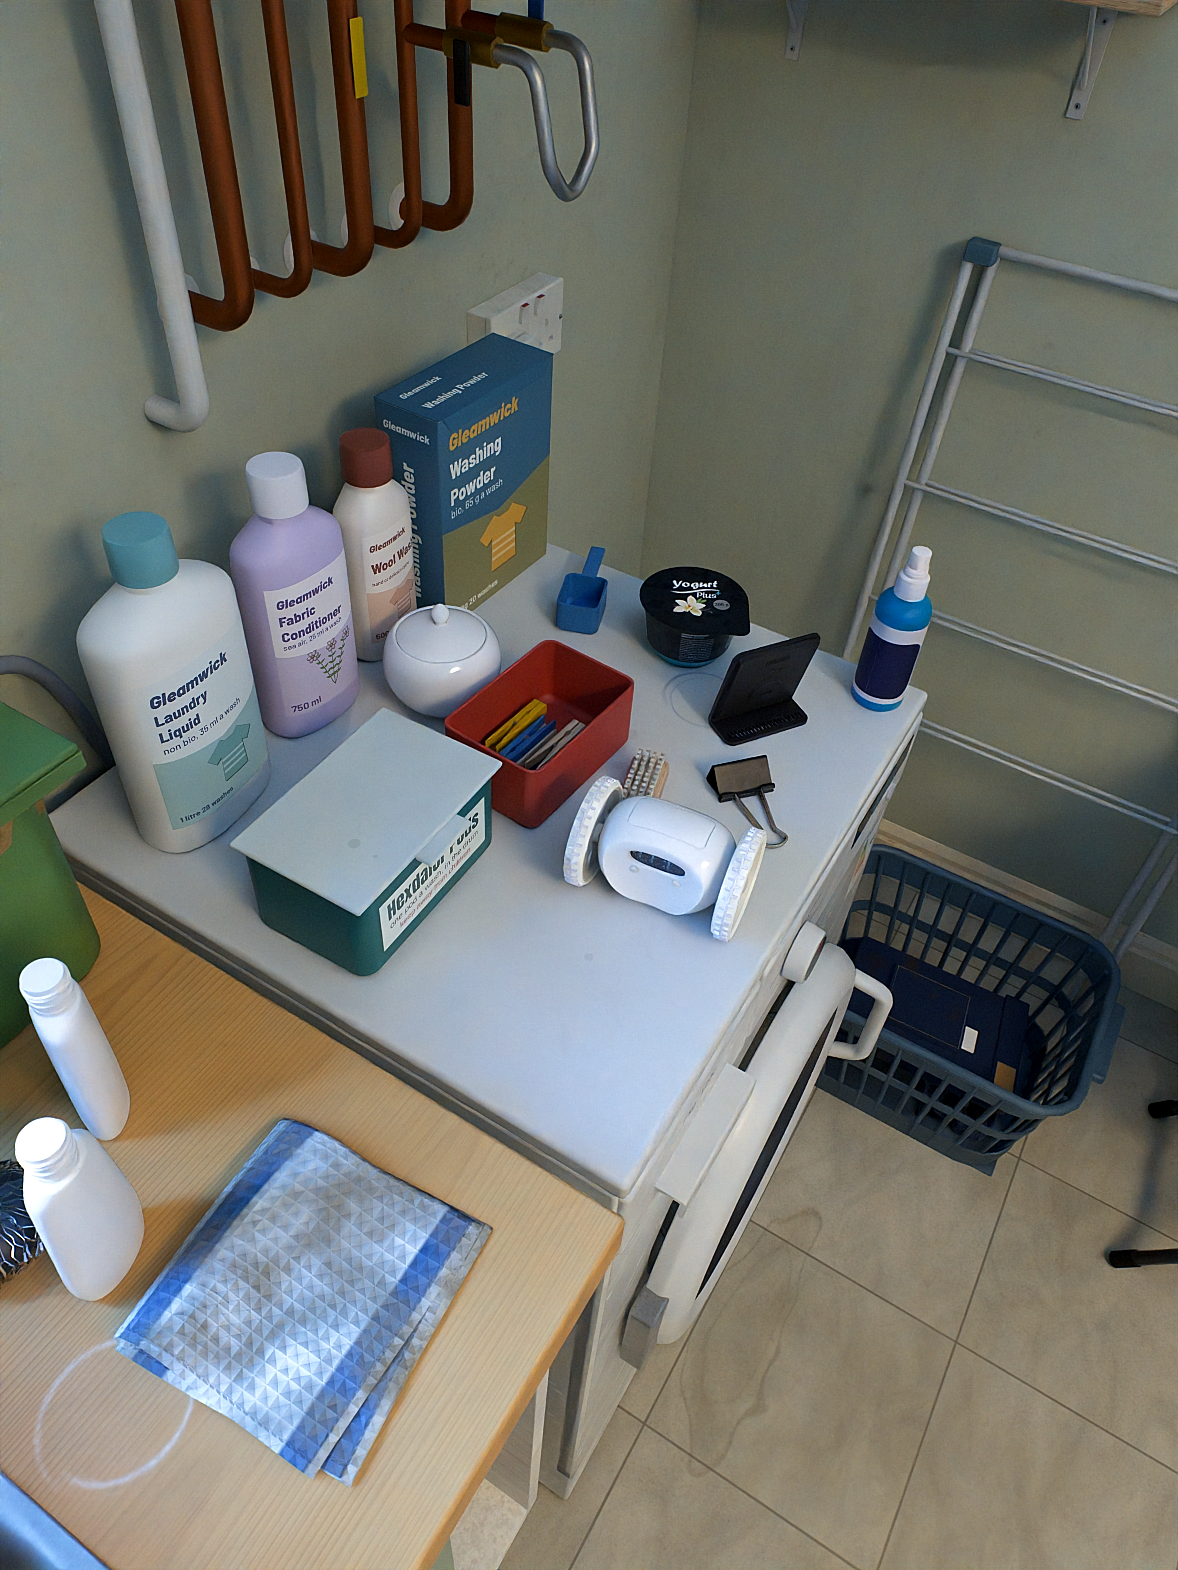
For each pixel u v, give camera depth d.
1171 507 1.408
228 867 0.879
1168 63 1.150
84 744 0.969
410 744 0.859
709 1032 0.798
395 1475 0.541
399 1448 0.549
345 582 0.935
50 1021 0.580
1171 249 1.245
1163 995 1.862
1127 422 1.375
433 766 0.844
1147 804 1.679
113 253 0.799
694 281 1.563
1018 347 1.390
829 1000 1.066
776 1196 1.597
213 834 0.890
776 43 1.330
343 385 1.071
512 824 0.929
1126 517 1.444
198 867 0.877
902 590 0.977
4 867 0.627
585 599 1.151
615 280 1.444
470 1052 0.775
